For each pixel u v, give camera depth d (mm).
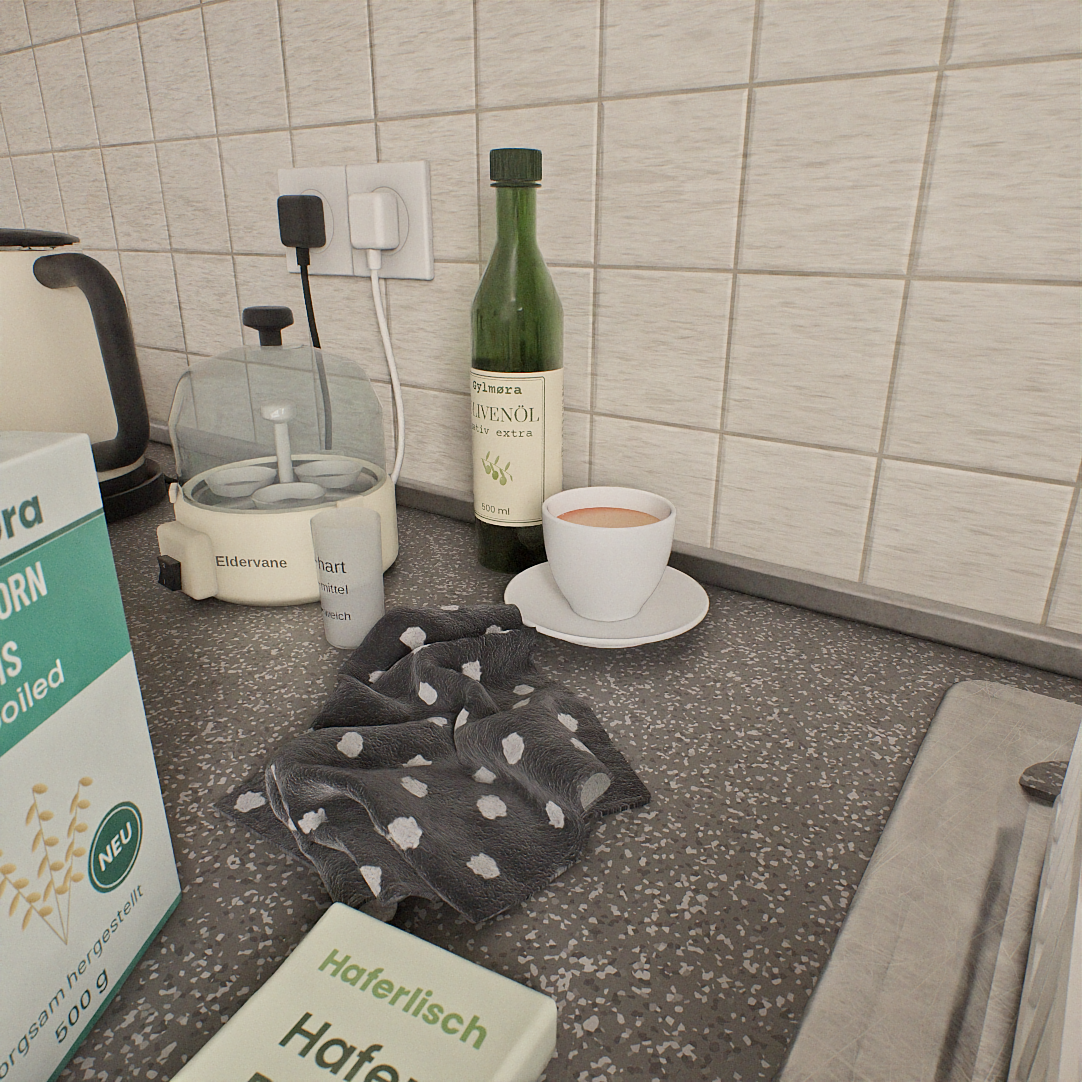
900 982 256
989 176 405
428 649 403
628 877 300
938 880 297
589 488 510
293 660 450
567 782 306
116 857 248
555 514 494
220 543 493
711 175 483
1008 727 389
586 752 322
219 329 802
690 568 552
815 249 462
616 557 447
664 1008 250
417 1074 209
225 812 328
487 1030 220
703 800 341
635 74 491
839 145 439
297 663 447
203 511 495
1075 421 414
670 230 508
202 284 797
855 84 426
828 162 445
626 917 283
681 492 558
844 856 311
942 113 408
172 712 401
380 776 312
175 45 718
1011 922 287
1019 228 404
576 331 568
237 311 778
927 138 415
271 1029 221
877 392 465
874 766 364
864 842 318
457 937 274
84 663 229
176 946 270
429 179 598
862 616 492
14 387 599
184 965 263
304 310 723
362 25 596
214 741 378
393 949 244
